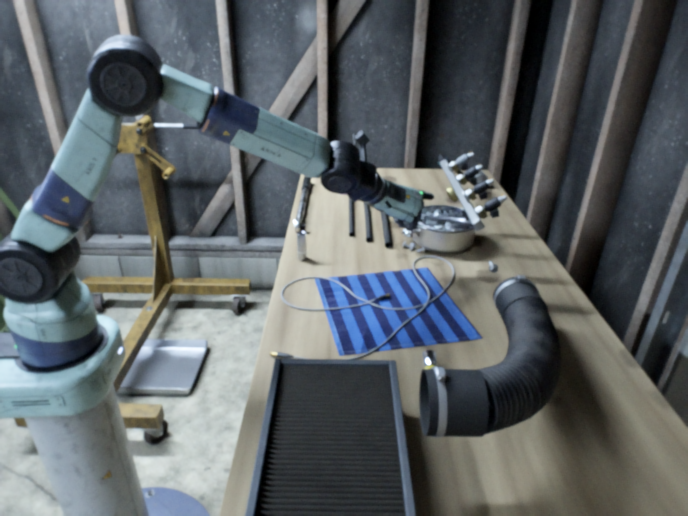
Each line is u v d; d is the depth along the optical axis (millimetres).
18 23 2106
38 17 2086
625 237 1484
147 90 727
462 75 2198
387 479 567
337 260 1149
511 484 635
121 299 2535
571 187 1839
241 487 625
